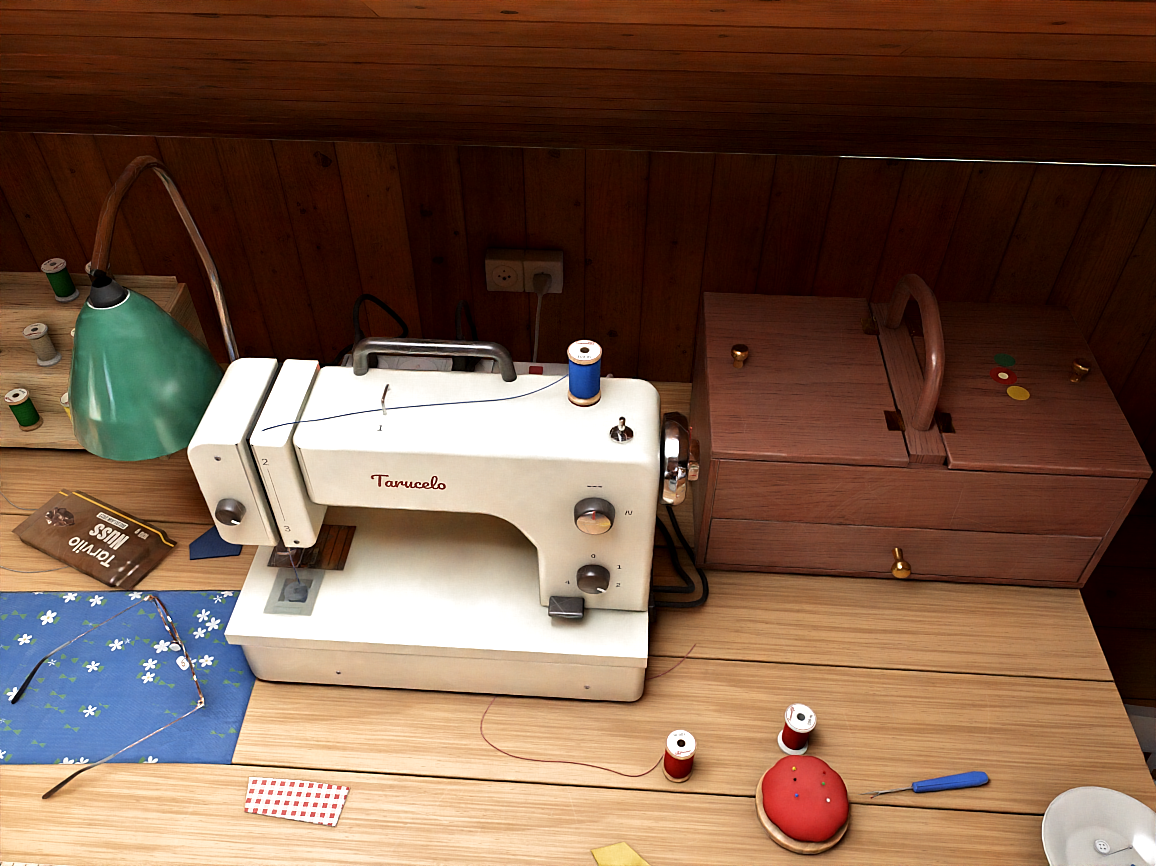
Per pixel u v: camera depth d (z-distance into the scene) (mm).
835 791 745
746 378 903
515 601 829
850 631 901
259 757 811
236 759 809
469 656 804
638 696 836
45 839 761
